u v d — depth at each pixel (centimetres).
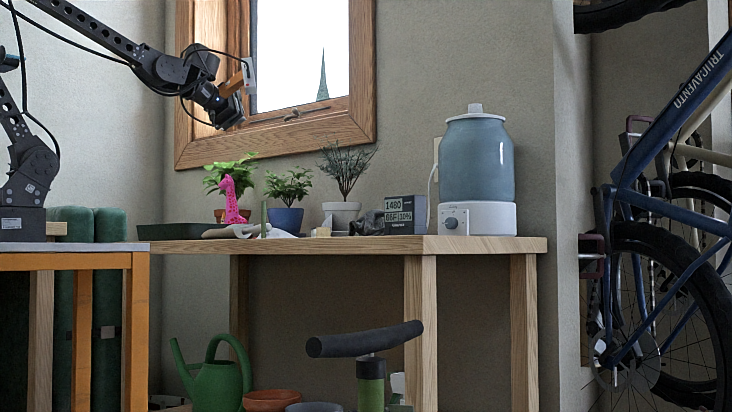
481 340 172.3
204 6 261.9
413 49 190.0
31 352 185.5
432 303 132.3
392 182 193.1
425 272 131.2
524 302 157.3
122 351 200.2
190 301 254.3
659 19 255.0
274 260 224.5
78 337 157.5
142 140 263.5
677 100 169.7
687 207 221.3
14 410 209.5
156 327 264.6
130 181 259.3
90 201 248.0
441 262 181.2
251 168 213.6
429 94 185.8
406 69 191.3
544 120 163.2
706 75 162.5
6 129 136.4
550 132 162.1
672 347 247.6
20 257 119.2
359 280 199.9
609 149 265.6
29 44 234.9
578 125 261.9
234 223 198.0
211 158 246.0
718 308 158.1
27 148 136.9
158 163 268.0
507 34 170.7
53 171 137.4
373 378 97.1
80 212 197.0
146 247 131.8
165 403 244.1
